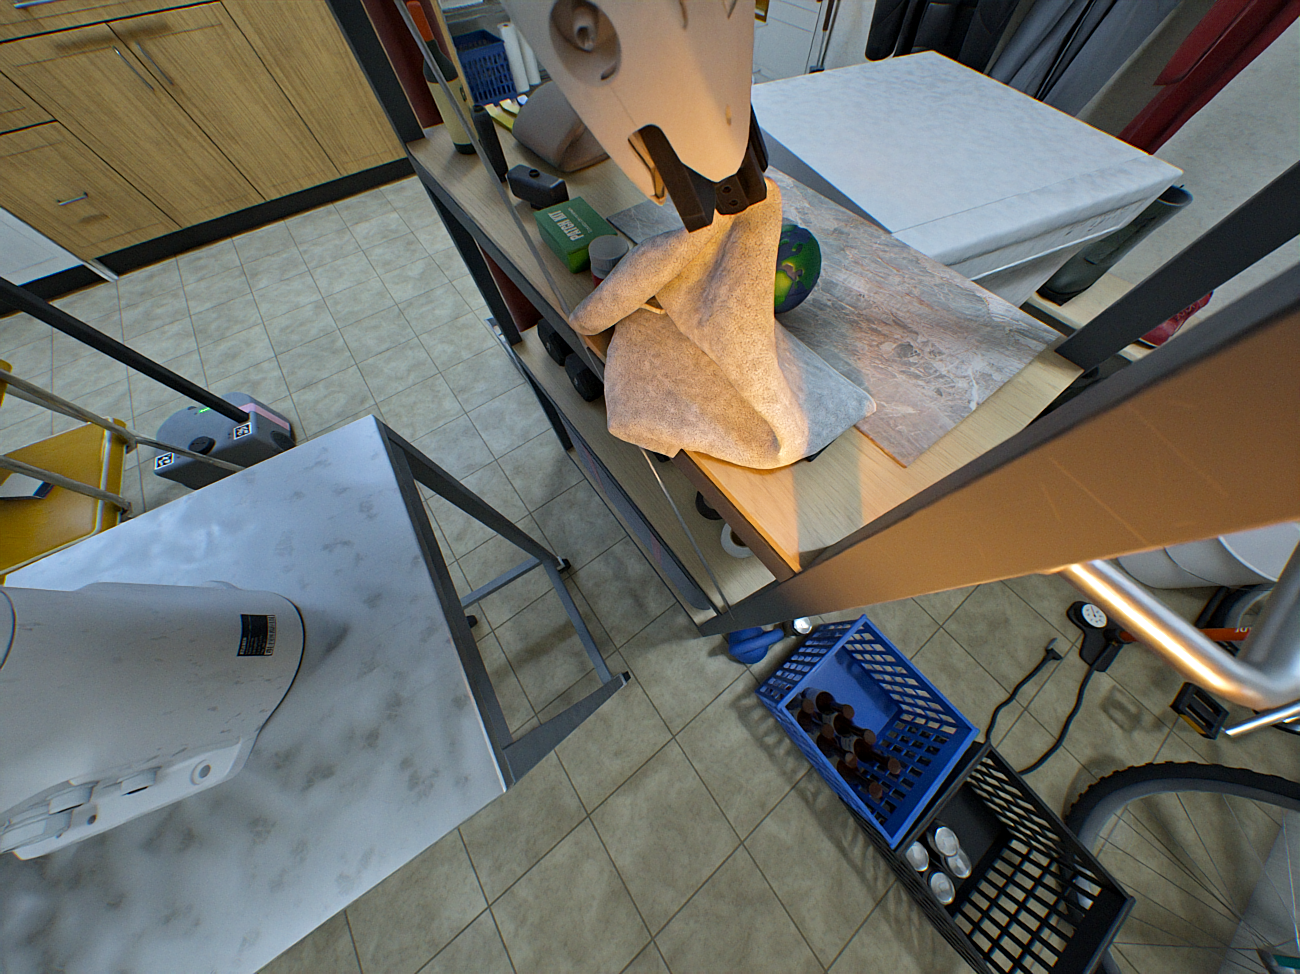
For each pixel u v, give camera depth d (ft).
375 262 6.131
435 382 4.970
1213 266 0.762
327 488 1.205
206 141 5.527
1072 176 1.833
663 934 2.668
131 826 0.827
